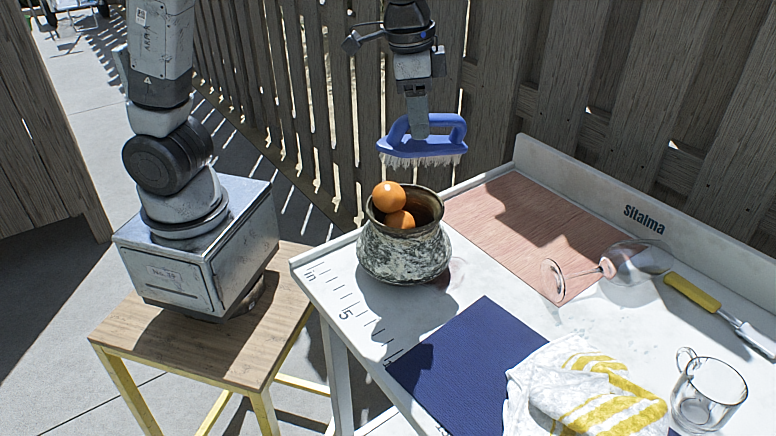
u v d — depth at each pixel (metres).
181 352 0.972
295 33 2.304
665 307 0.839
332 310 0.840
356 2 1.794
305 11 2.144
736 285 0.857
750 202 0.933
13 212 2.087
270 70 2.769
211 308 0.929
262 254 1.051
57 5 5.183
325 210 2.618
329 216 2.575
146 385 1.759
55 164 2.095
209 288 0.897
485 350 0.765
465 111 1.607
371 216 0.823
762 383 0.716
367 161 2.172
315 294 0.870
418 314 0.832
